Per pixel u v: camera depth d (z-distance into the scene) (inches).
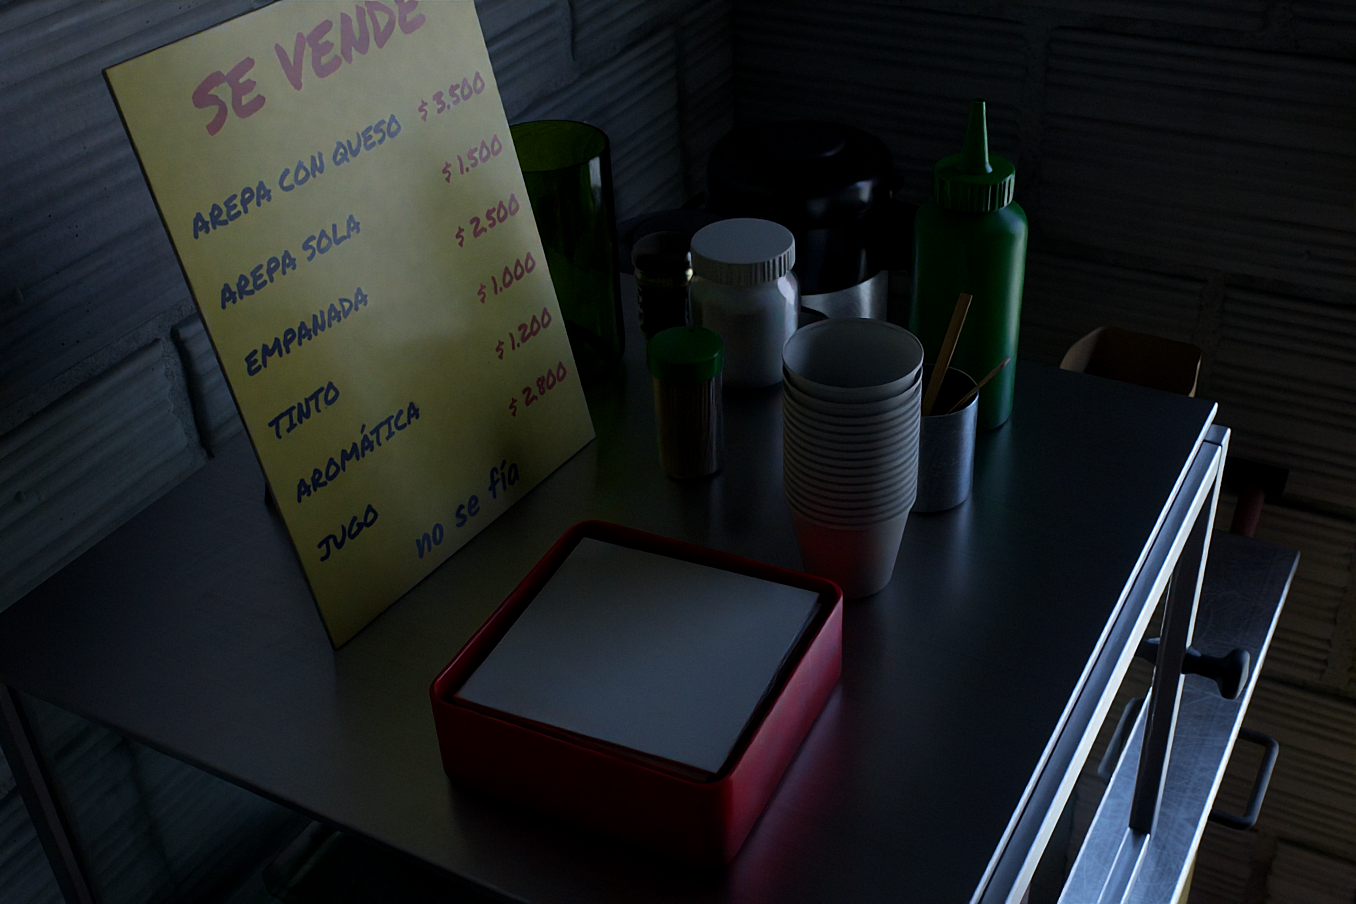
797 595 26.09
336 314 27.41
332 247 27.18
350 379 27.83
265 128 25.75
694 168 59.47
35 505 35.09
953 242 30.65
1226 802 67.22
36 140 32.67
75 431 35.56
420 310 29.07
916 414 26.69
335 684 27.50
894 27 55.90
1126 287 56.77
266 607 29.42
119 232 35.26
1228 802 67.18
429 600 29.36
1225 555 51.04
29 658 28.51
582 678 24.61
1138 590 29.27
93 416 35.88
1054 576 29.06
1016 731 25.72
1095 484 31.46
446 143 29.19
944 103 56.50
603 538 28.05
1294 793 65.05
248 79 25.37
